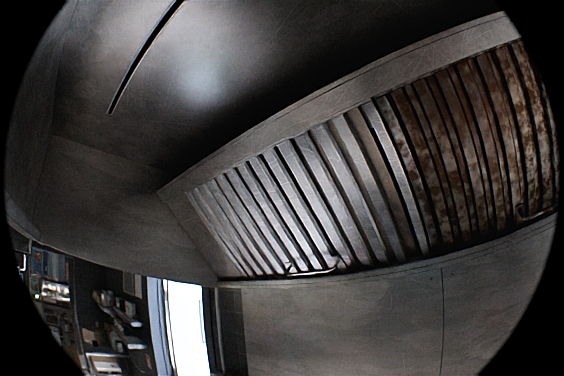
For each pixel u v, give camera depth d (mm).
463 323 421
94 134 603
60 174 551
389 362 515
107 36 323
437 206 417
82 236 566
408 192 435
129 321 1585
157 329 1593
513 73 243
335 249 600
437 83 332
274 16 361
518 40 203
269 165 558
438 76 322
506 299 356
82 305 2534
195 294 1966
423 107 359
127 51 373
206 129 666
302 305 771
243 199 644
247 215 672
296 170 532
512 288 354
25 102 207
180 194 774
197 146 745
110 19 291
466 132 336
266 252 701
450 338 429
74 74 375
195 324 1841
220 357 966
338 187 521
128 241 689
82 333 2036
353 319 641
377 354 550
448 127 362
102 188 667
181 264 812
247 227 688
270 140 513
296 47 431
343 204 521
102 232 626
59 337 2447
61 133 555
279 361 755
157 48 387
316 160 500
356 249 552
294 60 463
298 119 464
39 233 430
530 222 309
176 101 542
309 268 657
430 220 434
